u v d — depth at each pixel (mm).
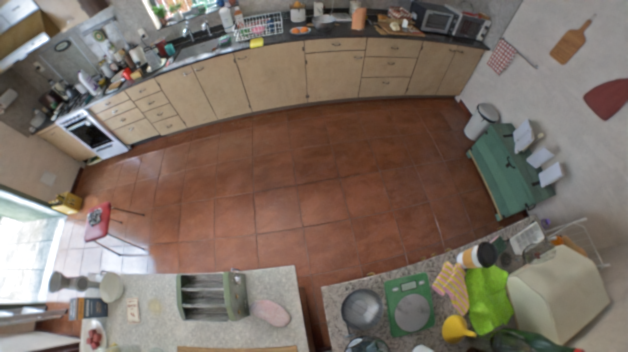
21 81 1112
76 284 506
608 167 726
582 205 926
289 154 1946
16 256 1368
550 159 1181
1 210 1230
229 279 572
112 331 570
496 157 1482
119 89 1351
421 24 1492
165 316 631
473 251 566
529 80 1219
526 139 1194
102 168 2003
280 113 2206
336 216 1656
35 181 1308
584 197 908
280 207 1706
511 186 1344
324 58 1662
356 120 2127
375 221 1623
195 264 1480
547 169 1119
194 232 1611
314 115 2174
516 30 1166
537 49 1048
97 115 1480
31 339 772
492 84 1664
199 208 1715
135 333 581
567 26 763
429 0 1561
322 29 1434
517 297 516
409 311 573
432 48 1605
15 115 1088
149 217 1675
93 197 1796
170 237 1585
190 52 1660
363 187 1767
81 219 1657
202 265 1479
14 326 817
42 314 921
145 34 1398
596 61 667
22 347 622
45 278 1284
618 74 570
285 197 1747
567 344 333
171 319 627
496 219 1549
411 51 1642
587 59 716
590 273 402
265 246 1558
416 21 1543
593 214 842
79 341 967
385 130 2058
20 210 1343
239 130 2120
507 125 1472
